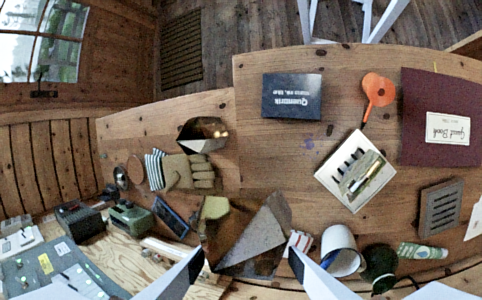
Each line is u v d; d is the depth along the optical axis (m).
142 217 0.511
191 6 1.250
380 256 0.246
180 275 0.066
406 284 0.253
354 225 0.301
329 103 0.289
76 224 0.422
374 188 0.249
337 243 0.254
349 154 0.256
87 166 0.883
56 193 0.648
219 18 1.192
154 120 0.495
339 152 0.263
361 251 0.301
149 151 0.520
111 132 0.587
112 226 0.578
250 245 0.095
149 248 0.414
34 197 0.499
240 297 0.326
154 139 0.505
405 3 0.306
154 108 0.489
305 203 0.327
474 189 0.192
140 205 0.582
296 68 0.297
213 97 0.422
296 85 0.287
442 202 0.202
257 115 0.332
